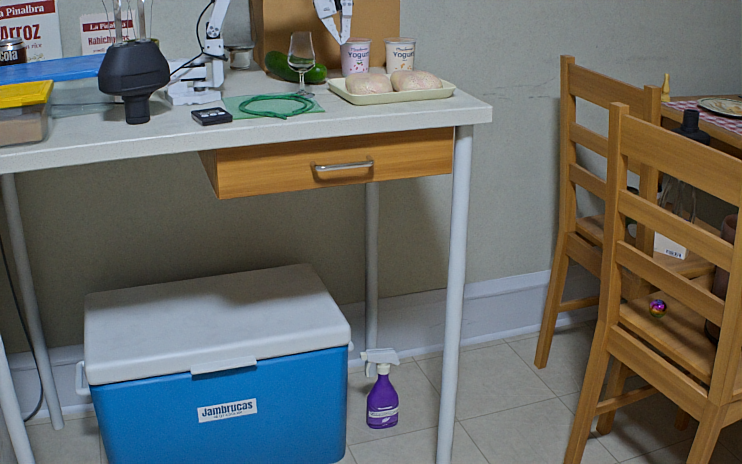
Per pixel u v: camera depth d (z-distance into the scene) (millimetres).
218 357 1570
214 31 1304
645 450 1812
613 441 1852
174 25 1680
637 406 1985
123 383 1529
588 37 2040
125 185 1788
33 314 1743
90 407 1962
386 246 2089
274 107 1298
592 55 2066
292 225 1973
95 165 1744
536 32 1982
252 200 1910
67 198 1751
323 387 1689
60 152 1111
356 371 2166
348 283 2096
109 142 1132
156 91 1439
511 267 2259
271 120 1228
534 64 2018
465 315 2255
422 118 1287
